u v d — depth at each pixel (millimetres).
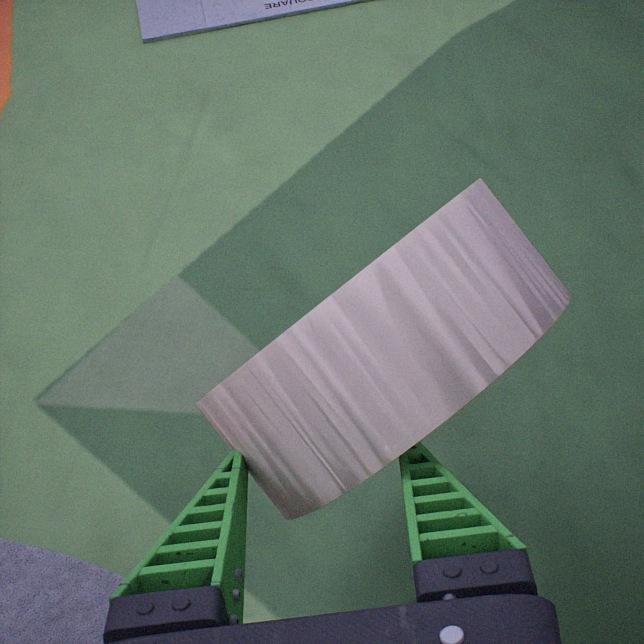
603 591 487
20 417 573
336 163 680
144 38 773
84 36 786
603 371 563
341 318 319
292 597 496
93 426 565
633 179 651
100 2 812
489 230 341
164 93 737
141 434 560
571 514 512
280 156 688
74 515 532
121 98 737
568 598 486
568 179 655
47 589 506
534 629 253
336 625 261
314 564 506
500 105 703
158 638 266
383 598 493
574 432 541
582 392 556
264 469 350
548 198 646
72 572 510
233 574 309
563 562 497
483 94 712
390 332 319
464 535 293
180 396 574
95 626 492
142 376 584
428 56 742
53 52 777
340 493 332
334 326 320
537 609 259
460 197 340
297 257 631
